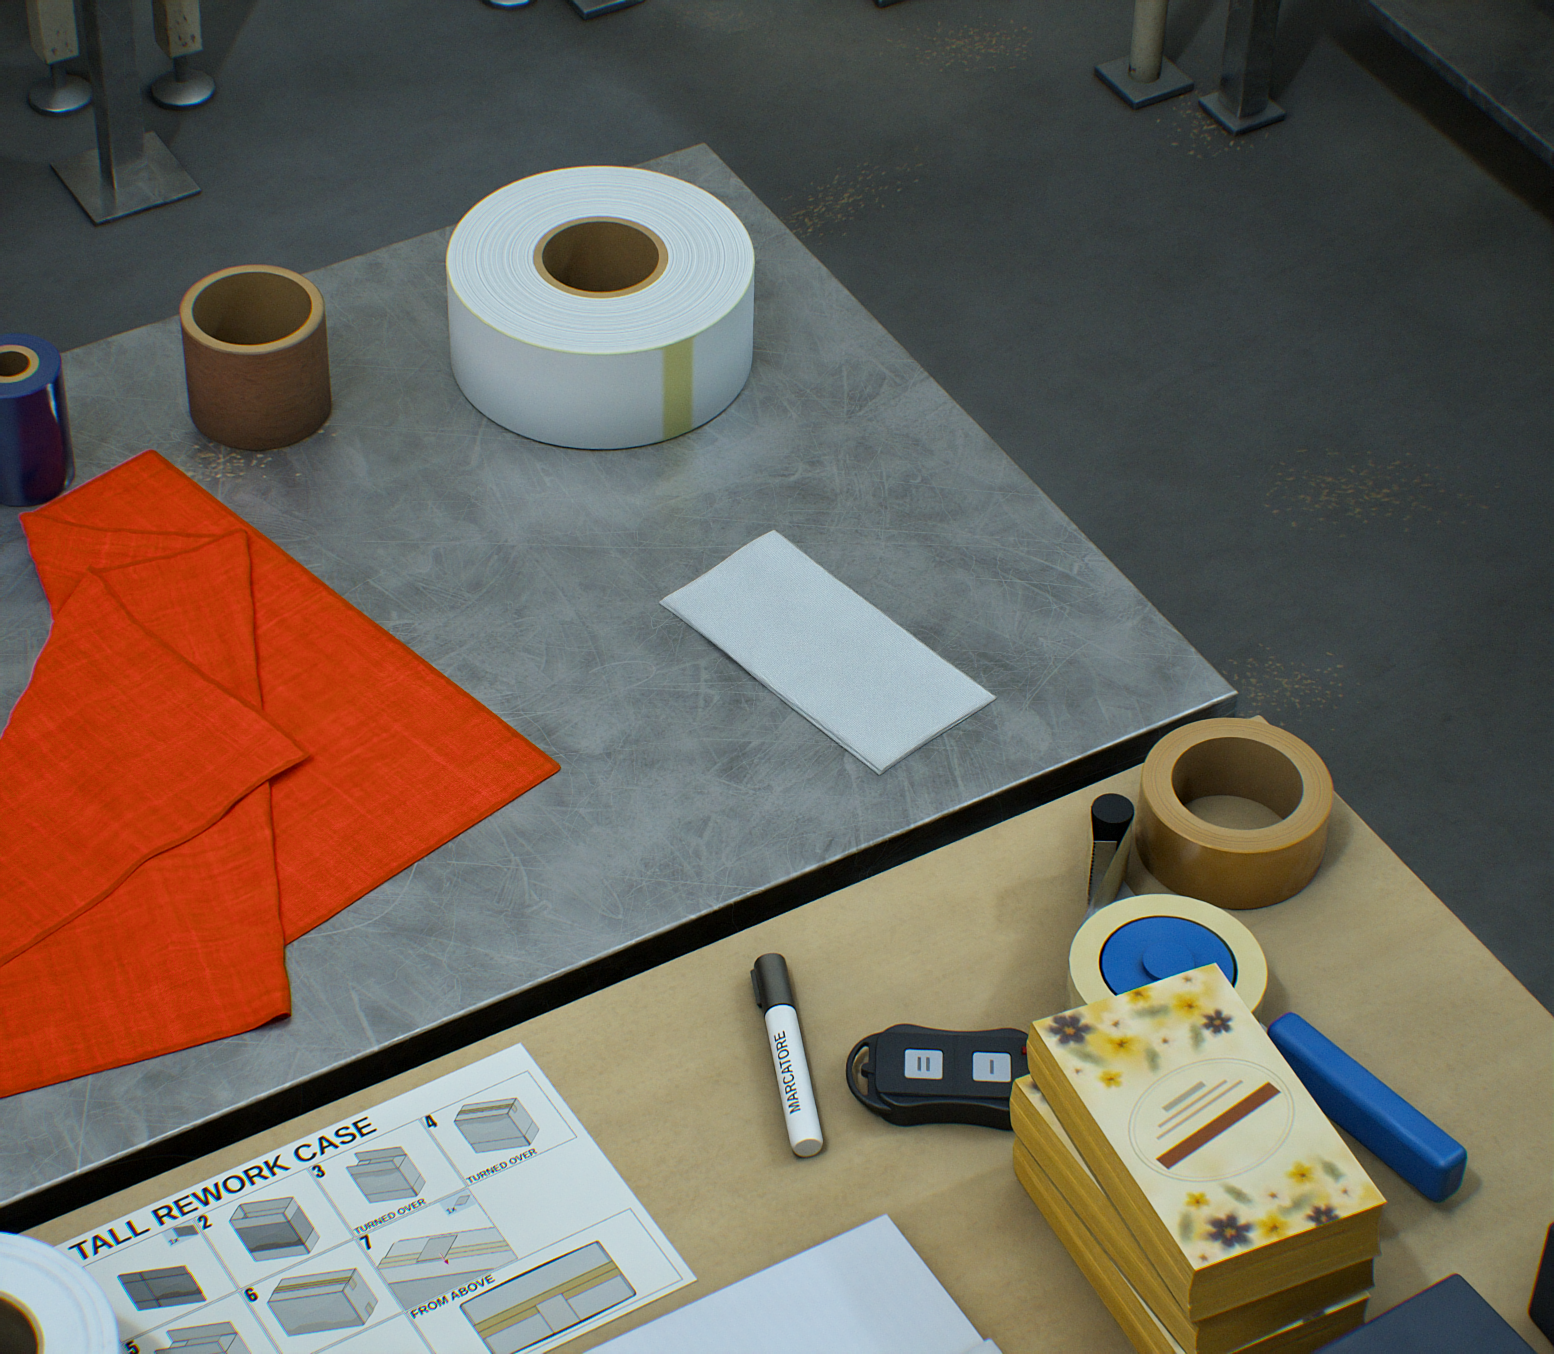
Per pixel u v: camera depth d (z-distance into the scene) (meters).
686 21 4.406
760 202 2.741
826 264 4.088
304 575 2.445
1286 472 3.862
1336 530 3.800
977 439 2.559
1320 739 3.588
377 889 2.253
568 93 4.299
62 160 4.177
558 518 2.492
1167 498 3.829
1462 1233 2.090
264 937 2.213
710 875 2.268
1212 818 2.311
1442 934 2.248
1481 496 3.842
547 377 2.507
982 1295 2.052
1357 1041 2.187
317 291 2.526
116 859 2.257
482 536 2.478
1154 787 2.261
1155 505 3.821
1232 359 3.989
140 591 2.428
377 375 2.592
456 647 2.403
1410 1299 1.963
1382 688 3.640
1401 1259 2.076
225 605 2.413
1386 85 4.348
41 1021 2.173
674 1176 2.105
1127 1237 1.989
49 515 2.468
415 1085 2.147
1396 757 3.573
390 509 2.494
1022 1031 2.162
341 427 2.552
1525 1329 2.044
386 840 2.280
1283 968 2.226
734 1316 2.029
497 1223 2.078
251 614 2.406
